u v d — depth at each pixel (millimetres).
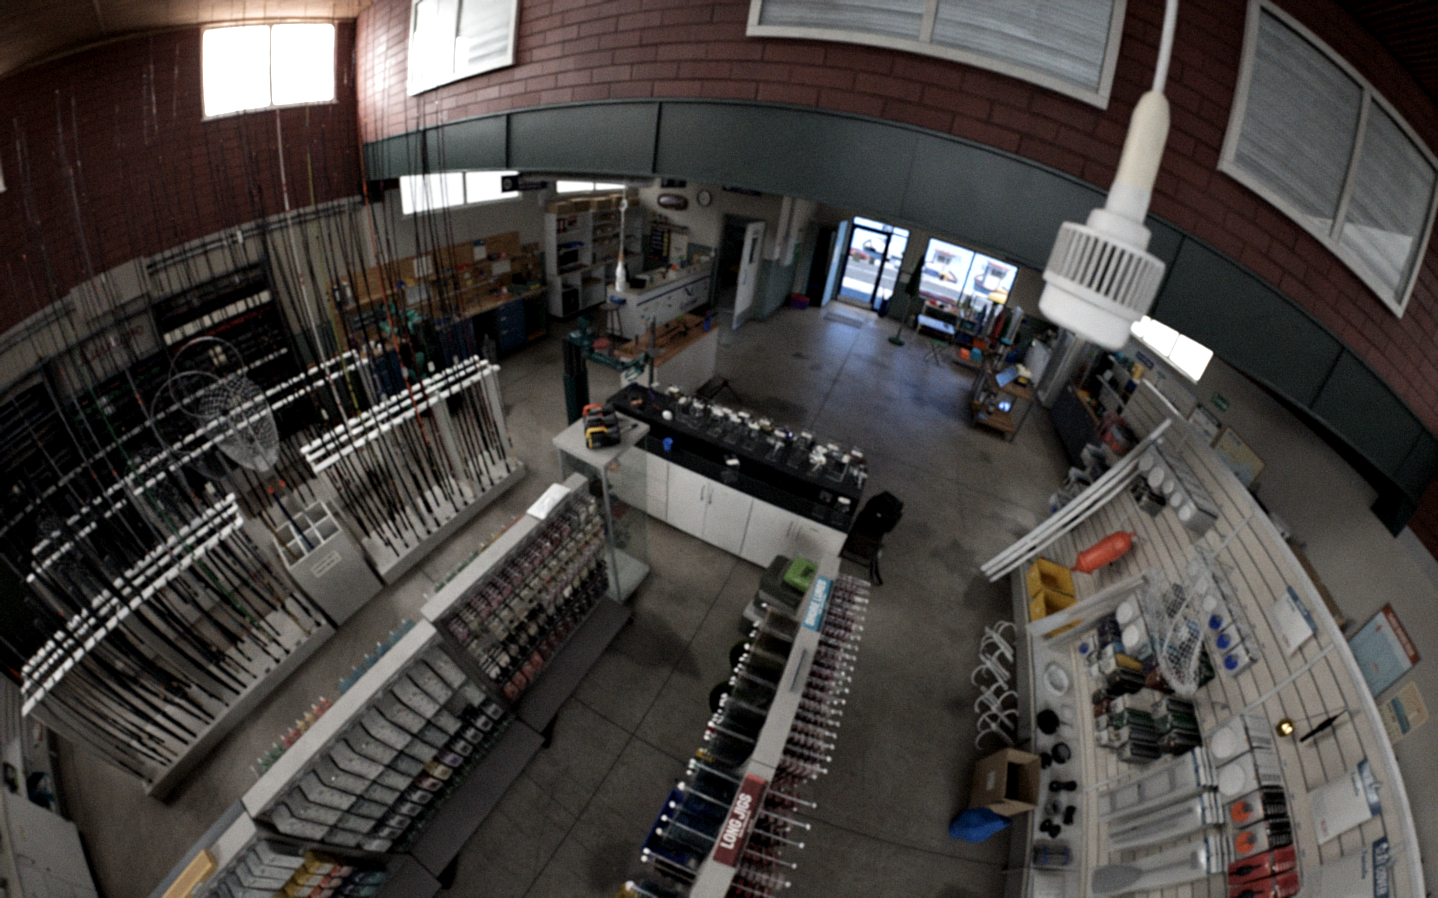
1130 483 2547
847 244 9857
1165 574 1810
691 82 1651
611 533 2389
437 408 2941
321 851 584
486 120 2184
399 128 2571
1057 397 6978
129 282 1133
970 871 1394
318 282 3184
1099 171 1139
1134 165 358
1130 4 715
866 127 1474
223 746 944
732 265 11051
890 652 2814
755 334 7763
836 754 2130
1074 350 6436
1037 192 1300
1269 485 1960
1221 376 2920
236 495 2508
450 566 2822
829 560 1915
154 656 984
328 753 757
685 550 3458
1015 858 1368
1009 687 2522
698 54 1564
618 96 1814
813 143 1597
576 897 1211
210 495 2259
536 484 3797
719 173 1834
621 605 2778
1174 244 1089
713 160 1811
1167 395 3913
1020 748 2042
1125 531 2418
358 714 903
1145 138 330
